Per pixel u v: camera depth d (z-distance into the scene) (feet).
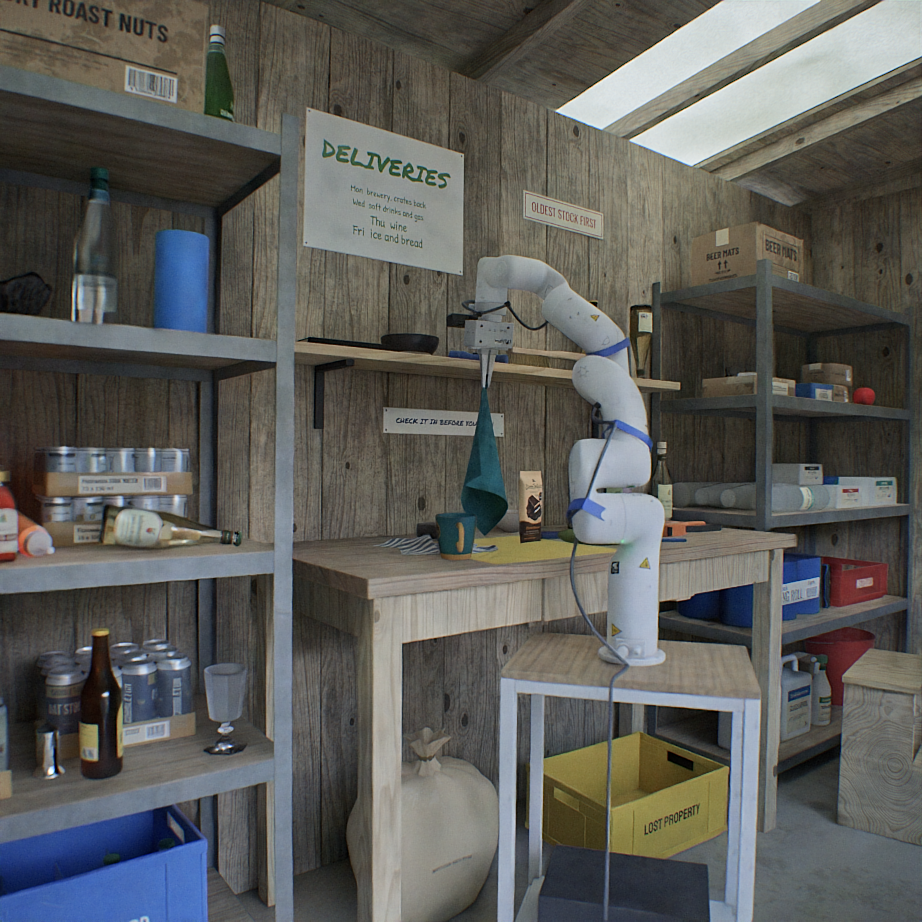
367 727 4.375
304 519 6.145
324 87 6.235
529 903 4.945
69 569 3.730
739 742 4.888
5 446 4.846
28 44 3.805
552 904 4.467
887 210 10.087
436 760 5.716
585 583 5.382
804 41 6.827
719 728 8.118
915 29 7.146
